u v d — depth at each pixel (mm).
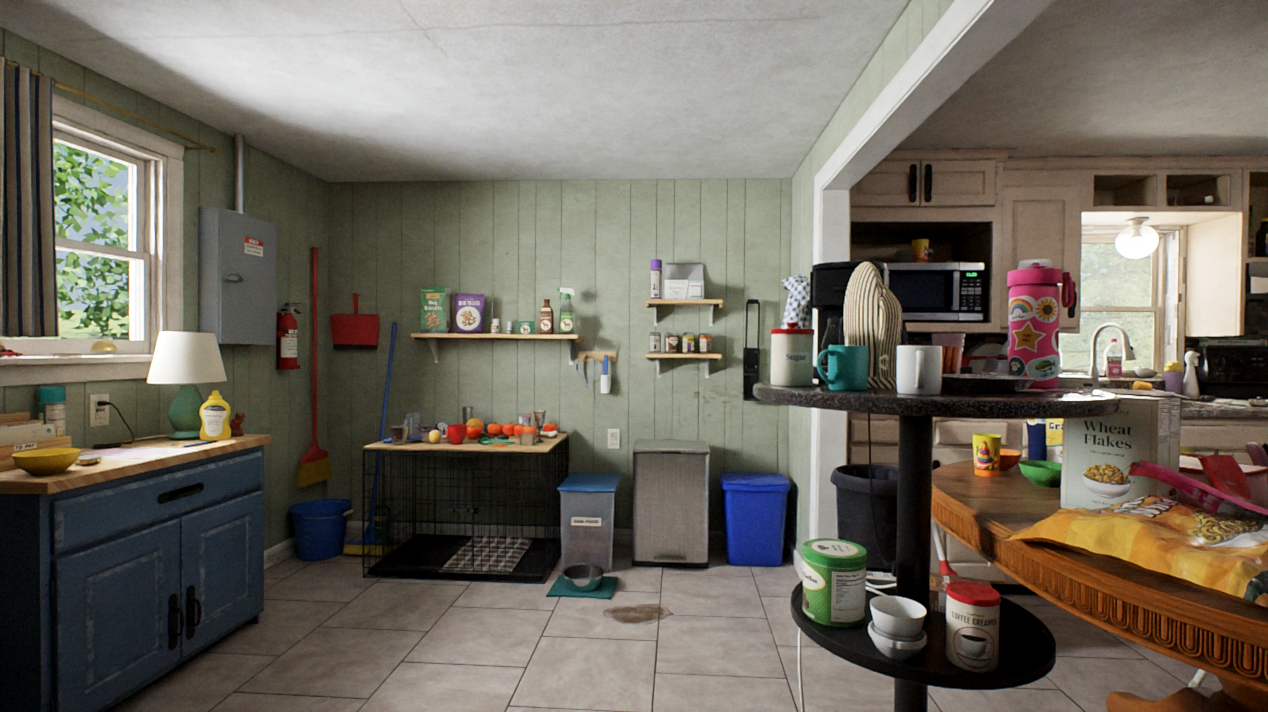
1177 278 3262
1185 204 3047
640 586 2857
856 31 1815
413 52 1973
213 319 2596
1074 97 2266
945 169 2869
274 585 2820
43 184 1812
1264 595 861
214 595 2151
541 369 3486
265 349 3029
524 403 3494
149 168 2414
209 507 2143
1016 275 1399
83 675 1673
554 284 3475
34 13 1753
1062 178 2985
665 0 1664
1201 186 3111
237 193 2749
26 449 1743
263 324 2860
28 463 1603
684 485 3092
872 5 1677
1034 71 2060
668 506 3098
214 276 2593
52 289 1825
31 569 1577
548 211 3472
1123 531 1047
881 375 1331
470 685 2007
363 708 1873
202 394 2629
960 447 2750
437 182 3511
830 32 1822
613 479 3204
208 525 2120
